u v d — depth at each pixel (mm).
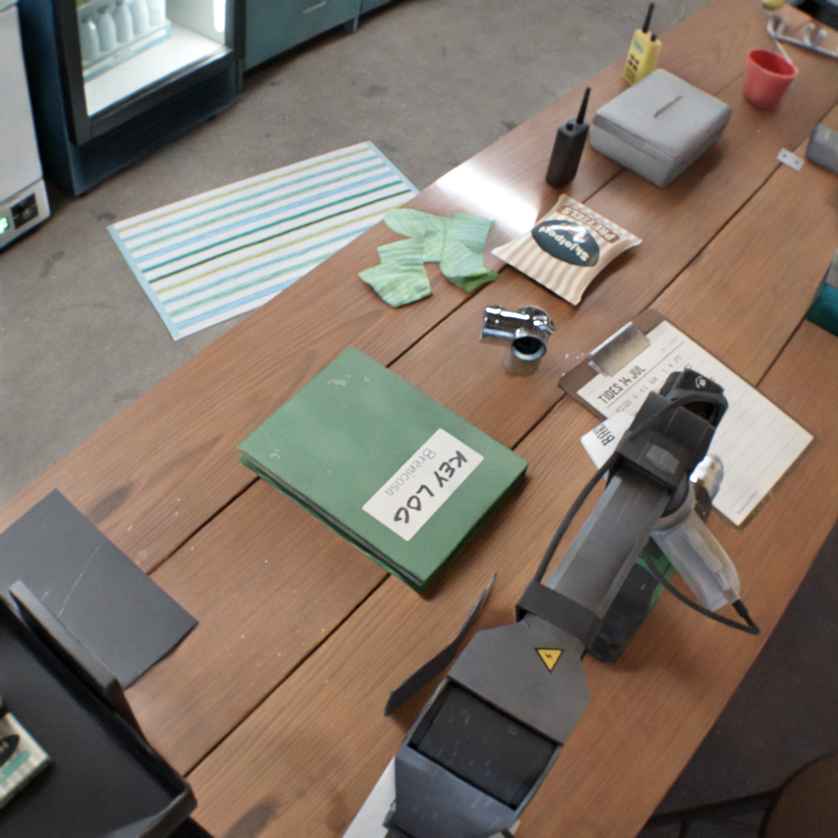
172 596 1045
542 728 536
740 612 760
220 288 2571
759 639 1086
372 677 1016
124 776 591
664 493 650
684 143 1531
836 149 1661
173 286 2560
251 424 1196
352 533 1106
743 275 1468
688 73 1833
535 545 1136
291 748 958
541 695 547
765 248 1517
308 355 1272
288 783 935
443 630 1058
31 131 2351
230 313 2521
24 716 605
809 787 1236
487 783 529
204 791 919
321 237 2729
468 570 1107
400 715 993
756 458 1243
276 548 1096
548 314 1363
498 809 528
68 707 615
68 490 1110
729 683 1049
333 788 937
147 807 581
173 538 1089
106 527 1087
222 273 2606
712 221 1540
